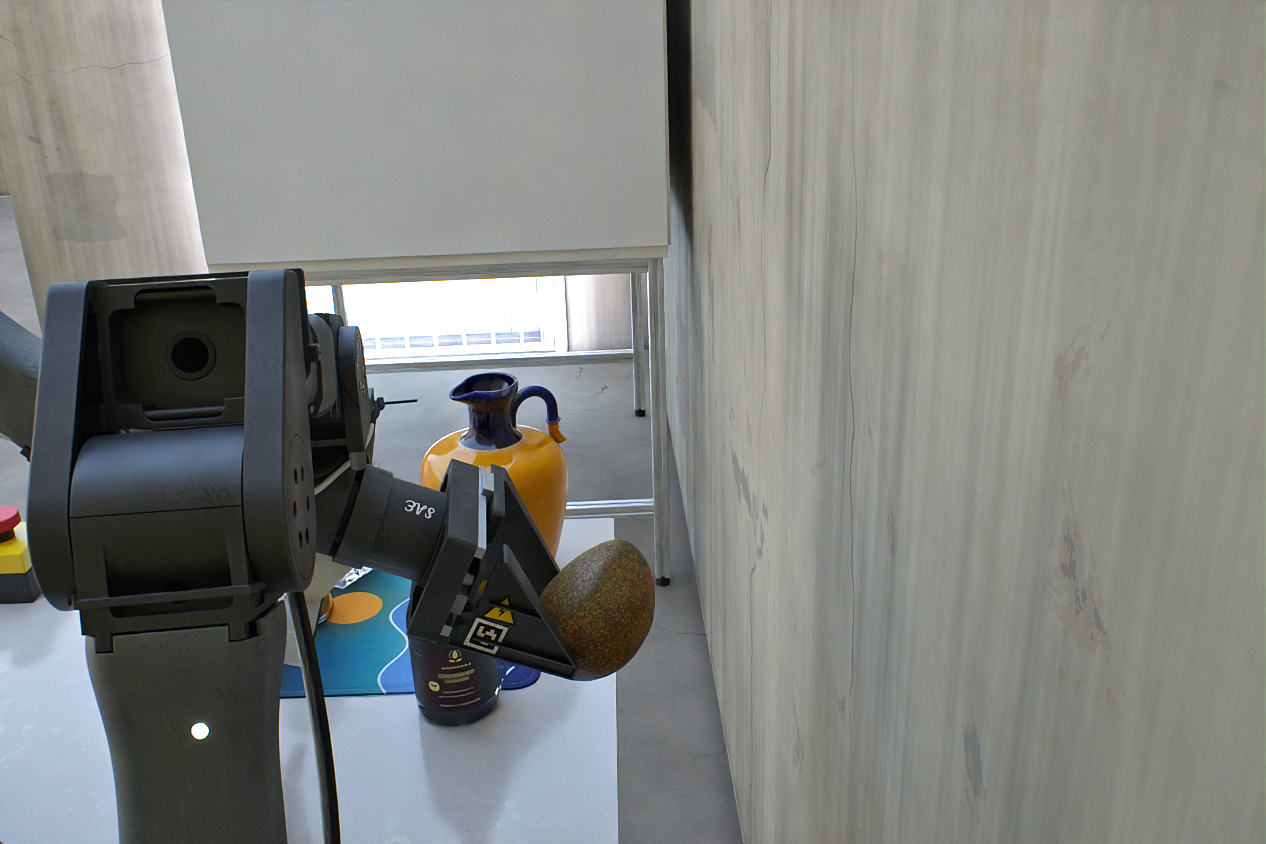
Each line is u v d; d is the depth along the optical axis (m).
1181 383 0.436
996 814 0.672
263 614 0.431
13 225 6.766
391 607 1.114
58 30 3.955
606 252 2.533
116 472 0.413
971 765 0.715
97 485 0.410
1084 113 0.511
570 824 0.840
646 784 2.205
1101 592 0.515
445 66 2.369
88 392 0.462
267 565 0.418
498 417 1.080
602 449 3.619
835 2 1.006
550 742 0.926
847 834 1.115
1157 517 0.459
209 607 0.418
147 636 0.410
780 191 1.344
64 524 0.406
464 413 3.923
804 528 1.282
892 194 0.843
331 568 0.717
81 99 4.040
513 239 2.507
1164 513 0.454
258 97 2.376
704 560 2.634
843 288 1.025
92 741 0.945
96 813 0.866
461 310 4.351
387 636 1.068
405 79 2.375
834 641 1.138
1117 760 0.506
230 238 2.480
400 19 2.332
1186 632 0.440
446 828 0.841
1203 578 0.426
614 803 0.859
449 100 2.394
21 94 4.027
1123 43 0.471
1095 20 0.496
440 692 0.932
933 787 0.803
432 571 0.684
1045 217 0.560
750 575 1.790
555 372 4.257
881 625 0.937
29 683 1.022
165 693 0.412
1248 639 0.398
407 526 0.697
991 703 0.672
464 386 1.087
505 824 0.842
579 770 0.894
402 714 0.965
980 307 0.661
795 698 1.399
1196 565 0.431
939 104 0.721
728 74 1.788
